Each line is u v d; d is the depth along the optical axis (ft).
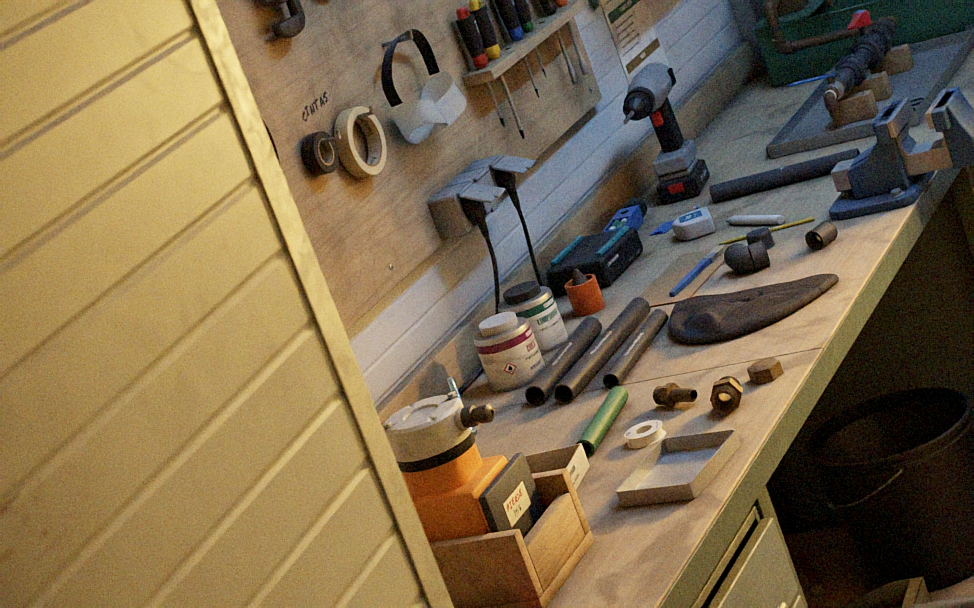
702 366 10.596
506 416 10.885
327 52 11.073
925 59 14.692
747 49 15.977
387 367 11.139
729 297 11.315
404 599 4.862
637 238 12.683
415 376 11.197
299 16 10.729
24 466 3.760
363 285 10.952
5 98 3.946
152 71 4.411
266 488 4.447
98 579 3.877
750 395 10.016
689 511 9.021
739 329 10.794
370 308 10.969
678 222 12.678
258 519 4.394
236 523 4.318
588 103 13.557
